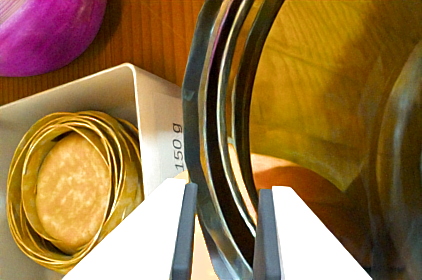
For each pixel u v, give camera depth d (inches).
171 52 14.95
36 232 14.88
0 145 15.56
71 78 16.11
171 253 4.64
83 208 14.37
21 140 14.90
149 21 15.30
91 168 14.34
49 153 14.78
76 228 14.24
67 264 13.97
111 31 15.74
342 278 4.47
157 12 15.23
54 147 14.74
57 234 14.41
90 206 14.28
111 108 15.39
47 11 13.97
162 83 14.16
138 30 15.41
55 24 14.14
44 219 14.61
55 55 14.53
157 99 13.92
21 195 14.96
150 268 4.43
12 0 14.25
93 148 14.24
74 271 4.33
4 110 15.16
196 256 10.58
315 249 4.83
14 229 14.62
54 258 14.10
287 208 5.47
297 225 5.18
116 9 15.75
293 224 5.20
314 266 4.60
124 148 13.81
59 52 14.52
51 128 14.43
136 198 13.79
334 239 5.00
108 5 15.86
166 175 13.67
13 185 14.85
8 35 13.98
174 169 13.87
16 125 15.85
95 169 14.25
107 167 14.04
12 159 14.90
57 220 14.51
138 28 15.42
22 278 15.27
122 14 15.66
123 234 4.86
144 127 13.46
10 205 14.77
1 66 14.54
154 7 15.28
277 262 4.82
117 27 15.68
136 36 15.42
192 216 5.36
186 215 5.36
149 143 13.48
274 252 4.94
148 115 13.62
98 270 4.36
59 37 14.30
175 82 14.83
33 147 14.58
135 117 15.13
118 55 15.58
